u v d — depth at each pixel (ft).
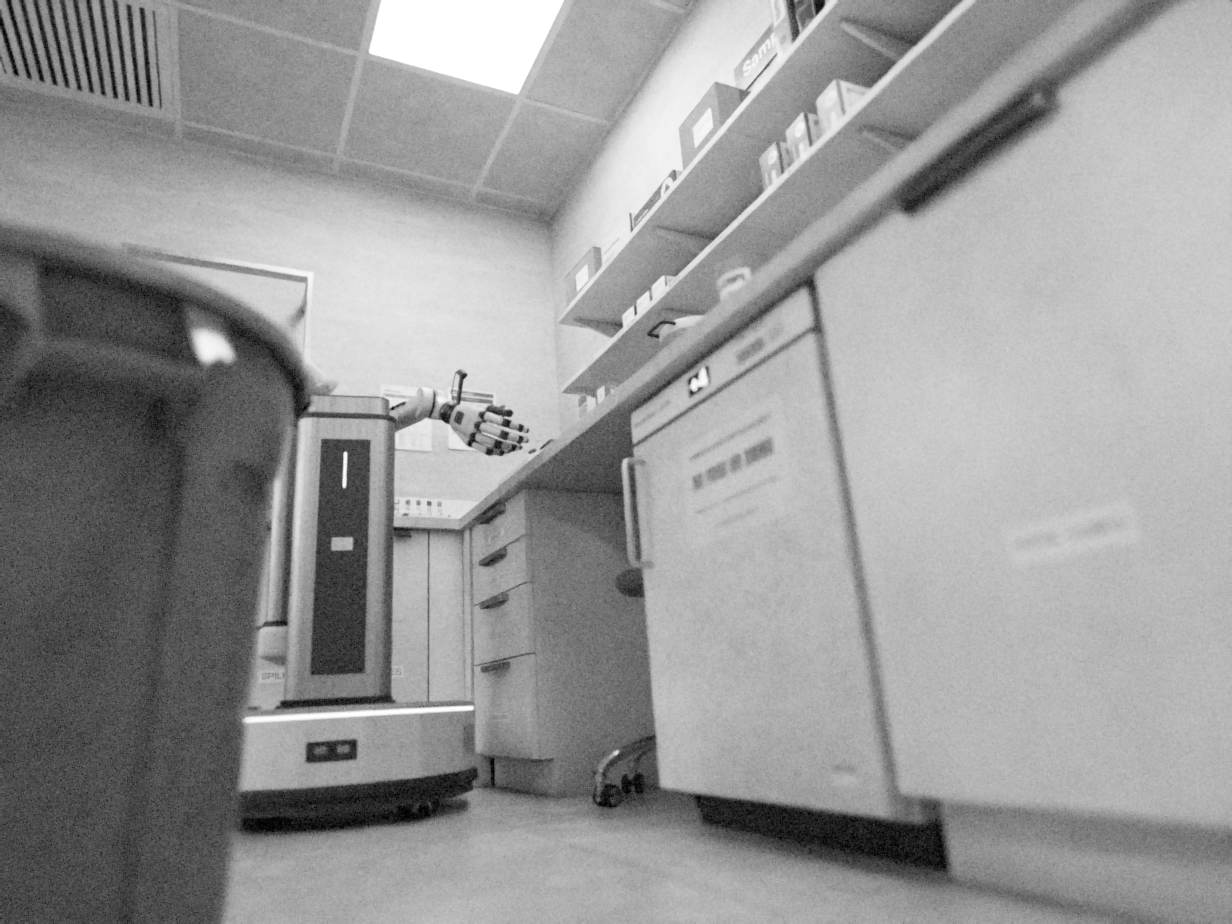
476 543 8.481
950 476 2.983
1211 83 2.266
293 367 3.242
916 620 3.077
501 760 7.844
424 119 10.638
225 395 2.821
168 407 2.625
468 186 12.028
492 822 5.332
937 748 2.945
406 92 10.160
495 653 7.639
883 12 5.603
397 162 11.435
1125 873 2.504
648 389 5.159
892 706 3.154
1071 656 2.511
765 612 3.944
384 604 6.114
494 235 12.446
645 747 5.947
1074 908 2.575
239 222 10.784
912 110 5.237
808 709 3.609
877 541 3.291
